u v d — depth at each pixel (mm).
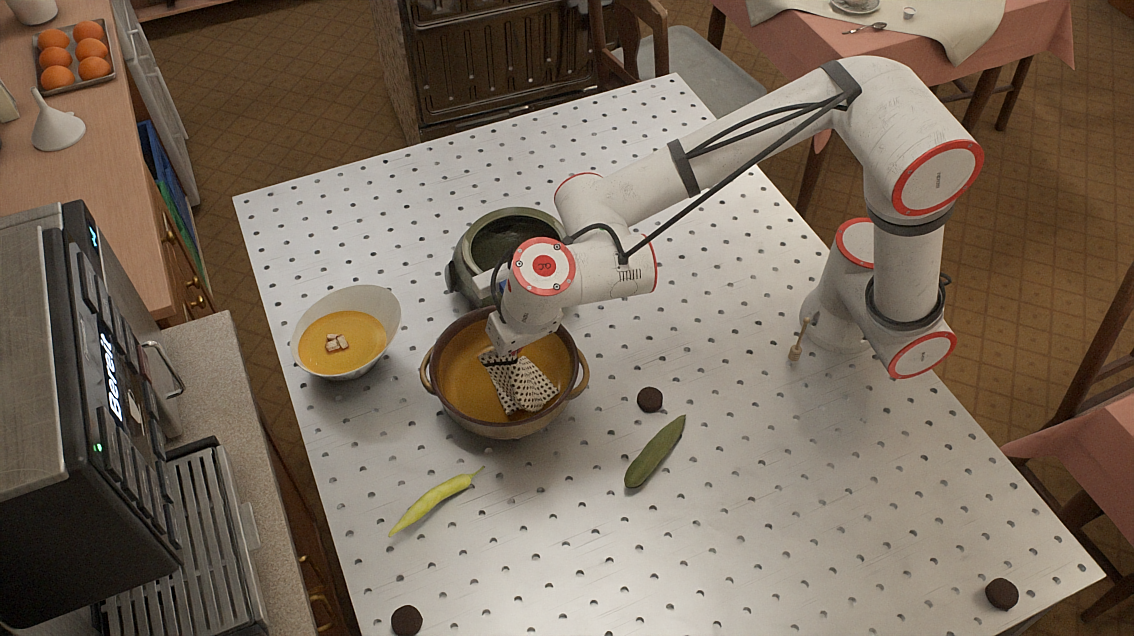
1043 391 2578
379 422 1477
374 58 3610
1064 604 2179
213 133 3317
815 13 2469
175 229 2199
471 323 1514
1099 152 3241
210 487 1300
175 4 3619
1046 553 1327
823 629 1258
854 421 1475
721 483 1404
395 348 1573
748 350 1572
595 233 1127
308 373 1539
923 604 1279
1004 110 3240
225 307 2785
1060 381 2600
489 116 2978
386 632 1257
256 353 2672
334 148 3260
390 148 3259
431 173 1860
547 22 2778
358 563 1334
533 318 1128
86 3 2258
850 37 2405
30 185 1828
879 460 1429
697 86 2706
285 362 1554
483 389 1504
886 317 1322
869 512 1371
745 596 1288
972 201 3078
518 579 1306
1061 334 2710
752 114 1133
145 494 906
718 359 1556
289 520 1693
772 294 1650
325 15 3808
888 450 1440
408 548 1337
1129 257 2911
